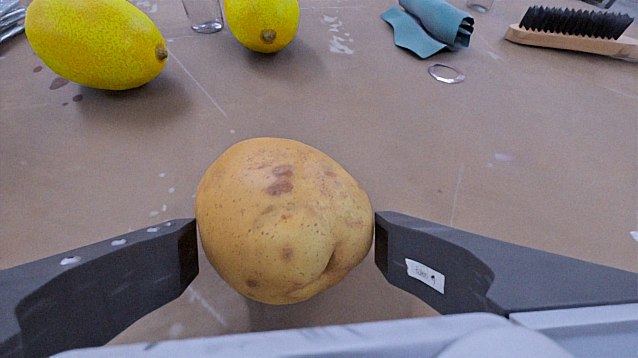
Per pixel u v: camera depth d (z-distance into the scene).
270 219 0.089
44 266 0.065
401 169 0.198
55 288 0.060
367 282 0.145
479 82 0.284
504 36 0.357
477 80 0.286
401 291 0.143
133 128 0.205
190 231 0.107
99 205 0.162
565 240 0.170
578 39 0.329
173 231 0.094
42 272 0.062
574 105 0.269
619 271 0.059
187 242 0.104
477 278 0.068
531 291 0.051
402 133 0.223
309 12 0.369
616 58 0.346
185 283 0.102
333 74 0.273
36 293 0.054
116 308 0.076
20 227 0.150
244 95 0.241
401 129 0.227
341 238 0.101
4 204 0.158
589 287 0.052
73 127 0.201
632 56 0.334
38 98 0.219
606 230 0.177
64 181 0.171
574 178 0.205
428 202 0.181
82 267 0.067
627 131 0.248
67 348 0.063
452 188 0.190
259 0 0.231
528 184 0.198
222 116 0.221
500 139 0.228
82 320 0.067
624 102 0.279
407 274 0.098
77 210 0.159
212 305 0.132
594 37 0.330
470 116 0.245
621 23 0.312
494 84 0.284
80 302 0.067
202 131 0.208
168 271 0.093
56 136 0.194
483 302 0.065
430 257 0.088
